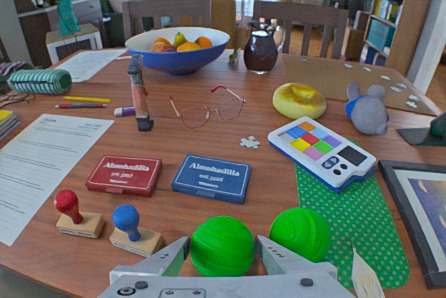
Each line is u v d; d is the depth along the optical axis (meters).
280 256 0.157
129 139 0.423
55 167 0.361
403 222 0.282
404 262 0.238
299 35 4.361
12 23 1.733
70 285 0.219
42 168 0.357
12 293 0.411
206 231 0.215
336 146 0.380
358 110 0.433
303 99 0.464
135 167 0.346
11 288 0.420
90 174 0.352
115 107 0.516
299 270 0.119
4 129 0.427
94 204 0.307
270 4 0.921
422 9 1.761
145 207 0.308
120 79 0.641
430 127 0.436
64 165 0.365
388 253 0.249
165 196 0.324
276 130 0.409
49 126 0.457
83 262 0.241
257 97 0.556
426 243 0.243
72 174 0.350
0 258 0.228
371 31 2.517
